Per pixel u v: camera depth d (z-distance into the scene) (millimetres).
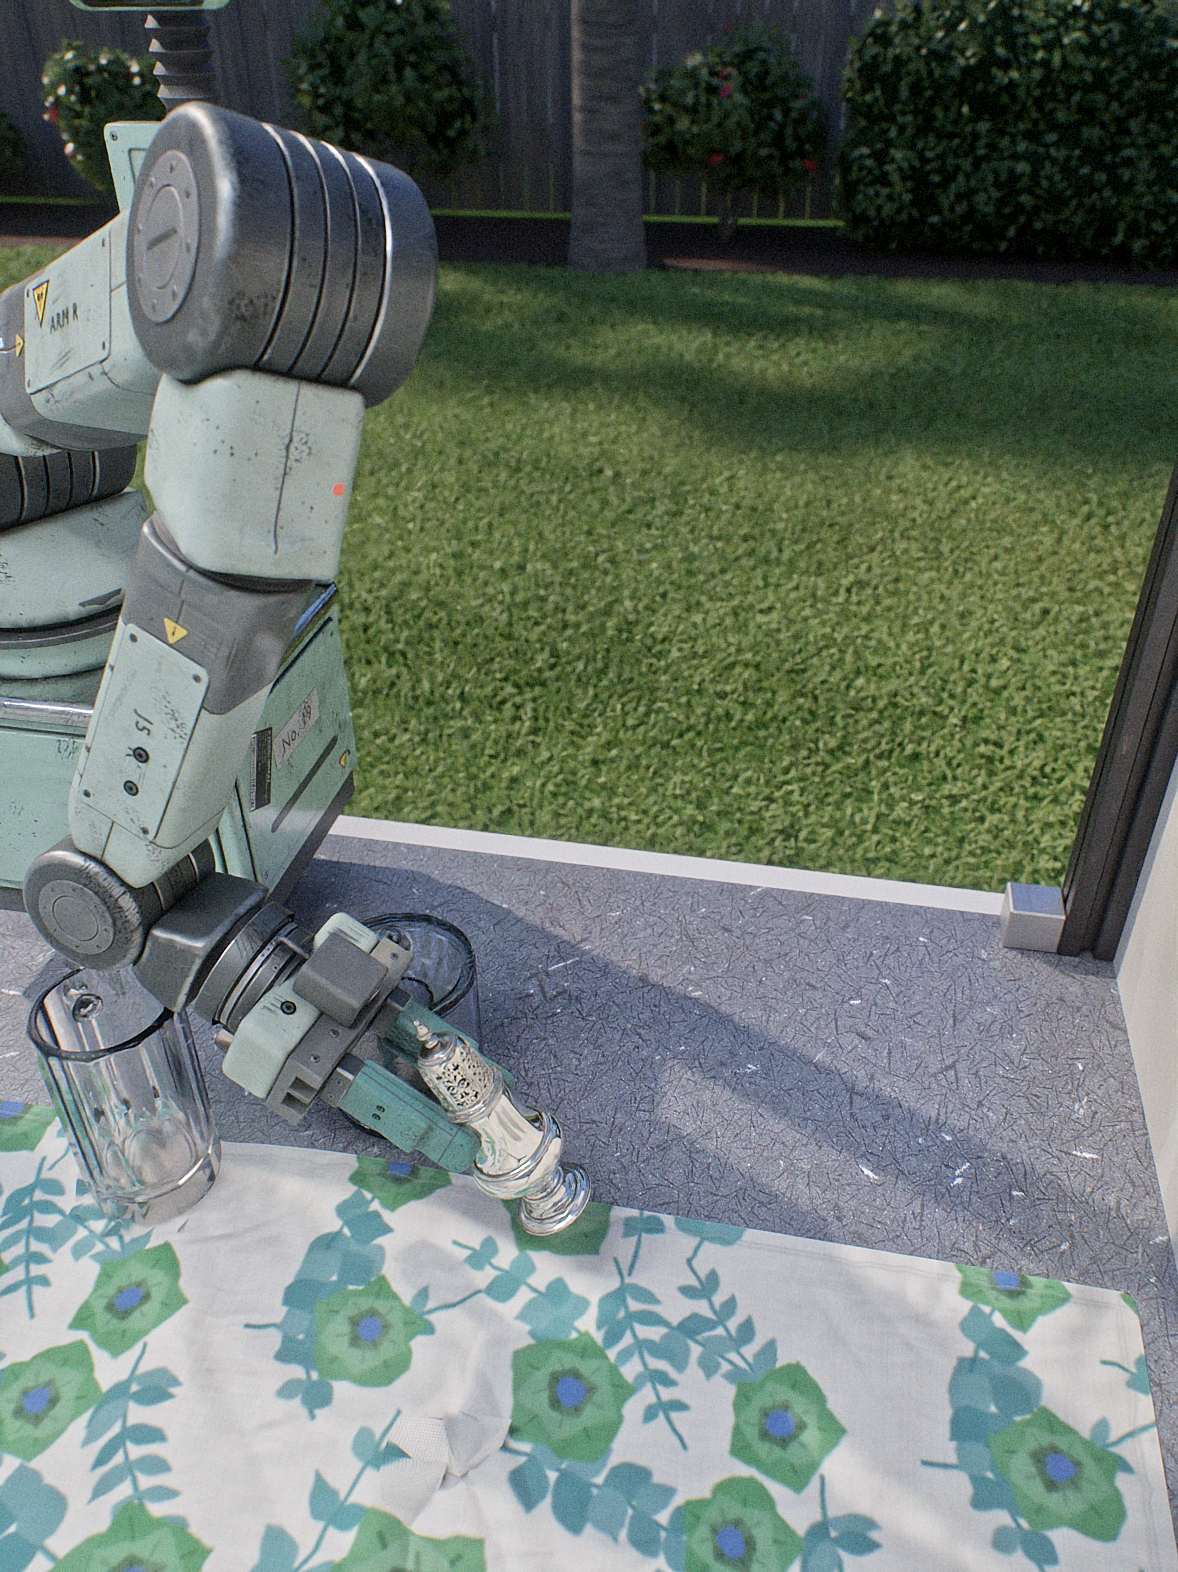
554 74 6709
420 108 6171
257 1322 680
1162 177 5584
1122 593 3013
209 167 436
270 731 825
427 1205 742
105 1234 720
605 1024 866
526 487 3600
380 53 5865
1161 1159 753
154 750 561
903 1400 642
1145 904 847
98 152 6338
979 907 972
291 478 499
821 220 6861
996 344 4834
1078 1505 598
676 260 6133
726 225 6473
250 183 436
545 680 2704
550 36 6612
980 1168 763
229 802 785
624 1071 830
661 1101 808
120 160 761
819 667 2720
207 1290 697
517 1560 579
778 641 2827
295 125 7110
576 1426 632
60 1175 762
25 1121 796
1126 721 803
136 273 486
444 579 3085
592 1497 603
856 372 4550
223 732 564
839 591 3027
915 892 987
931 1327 675
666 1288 696
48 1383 652
